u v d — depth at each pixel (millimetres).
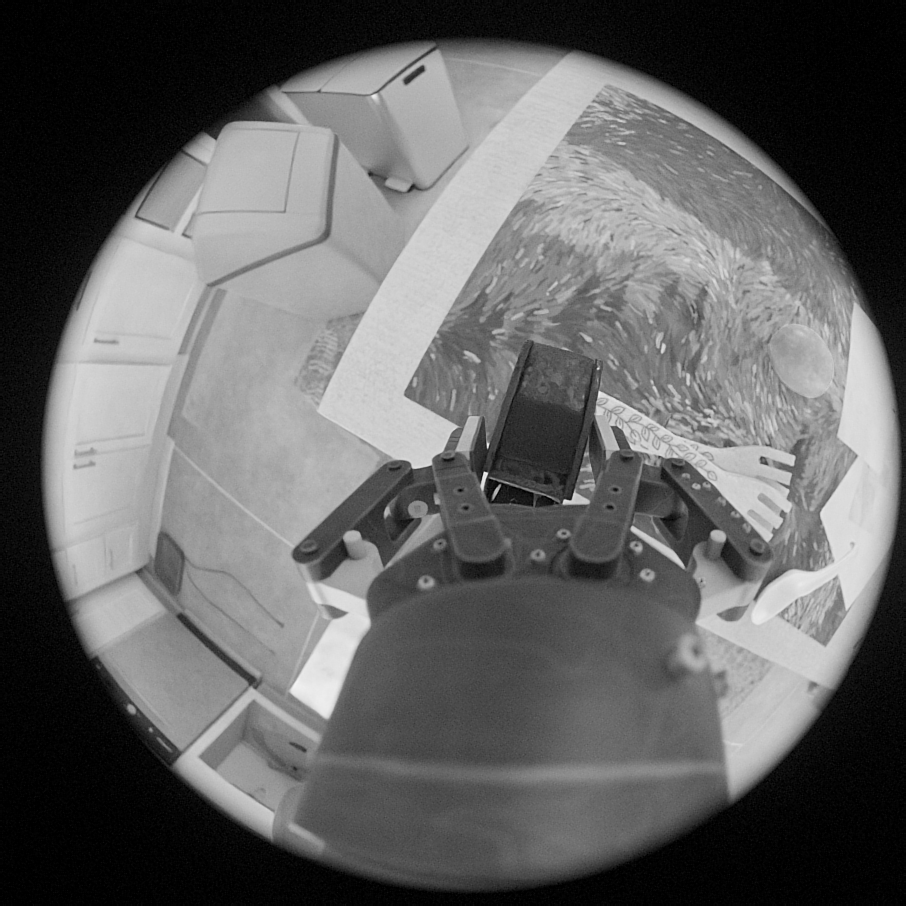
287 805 230
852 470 319
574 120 316
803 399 325
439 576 92
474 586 56
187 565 1598
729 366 338
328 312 1214
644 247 334
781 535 350
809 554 344
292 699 1614
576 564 84
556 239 347
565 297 355
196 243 513
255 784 1312
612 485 109
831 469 327
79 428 848
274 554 1486
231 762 1355
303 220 608
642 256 336
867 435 305
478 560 84
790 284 306
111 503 1165
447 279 369
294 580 1488
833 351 306
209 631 1629
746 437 345
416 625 53
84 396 825
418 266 371
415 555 100
